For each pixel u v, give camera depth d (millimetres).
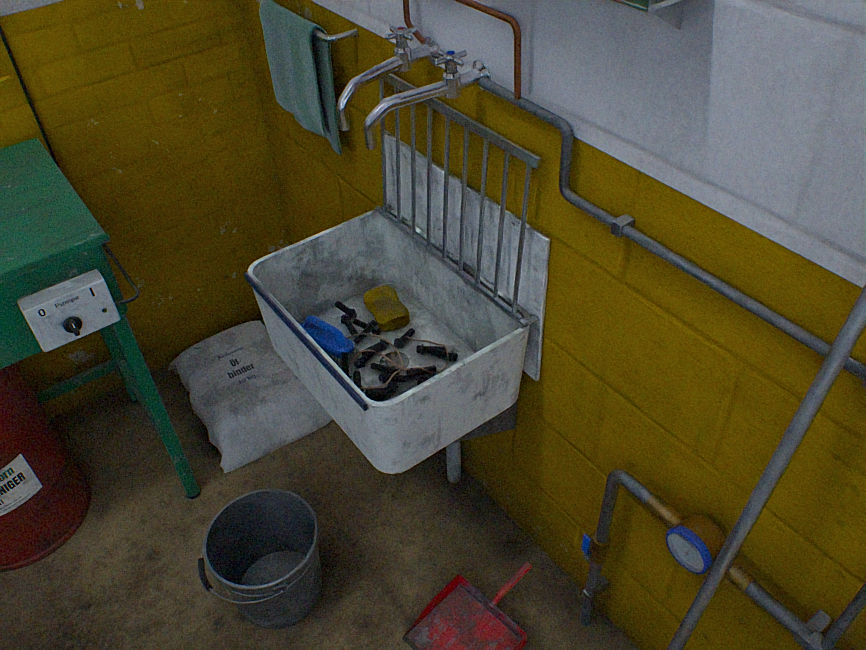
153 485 2223
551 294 1458
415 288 1876
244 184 2410
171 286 2448
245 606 1794
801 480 1127
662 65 1007
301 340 1506
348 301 1912
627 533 1613
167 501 2179
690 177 1051
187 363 2421
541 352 1575
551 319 1496
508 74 1277
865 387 923
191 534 2093
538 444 1771
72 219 1605
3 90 1846
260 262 1694
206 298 2558
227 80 2188
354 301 1914
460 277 1675
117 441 2355
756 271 1028
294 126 2150
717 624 1480
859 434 1003
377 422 1393
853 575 1122
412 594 1935
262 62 2139
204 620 1903
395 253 1888
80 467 2283
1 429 1792
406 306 1892
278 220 2567
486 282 1605
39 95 1902
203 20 2053
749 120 934
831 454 1057
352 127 1850
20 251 1525
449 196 1589
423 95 1283
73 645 1865
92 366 2426
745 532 1068
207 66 2130
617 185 1178
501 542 2038
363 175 1917
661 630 1674
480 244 1515
